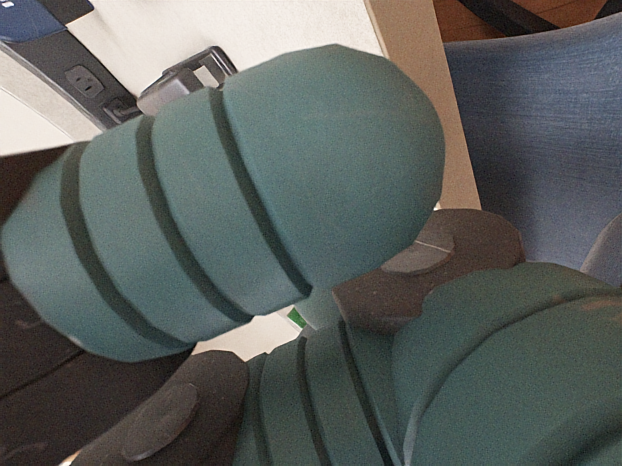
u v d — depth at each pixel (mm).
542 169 504
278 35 179
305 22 159
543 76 397
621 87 366
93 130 562
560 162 475
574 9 732
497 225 54
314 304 72
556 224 570
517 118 464
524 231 635
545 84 402
